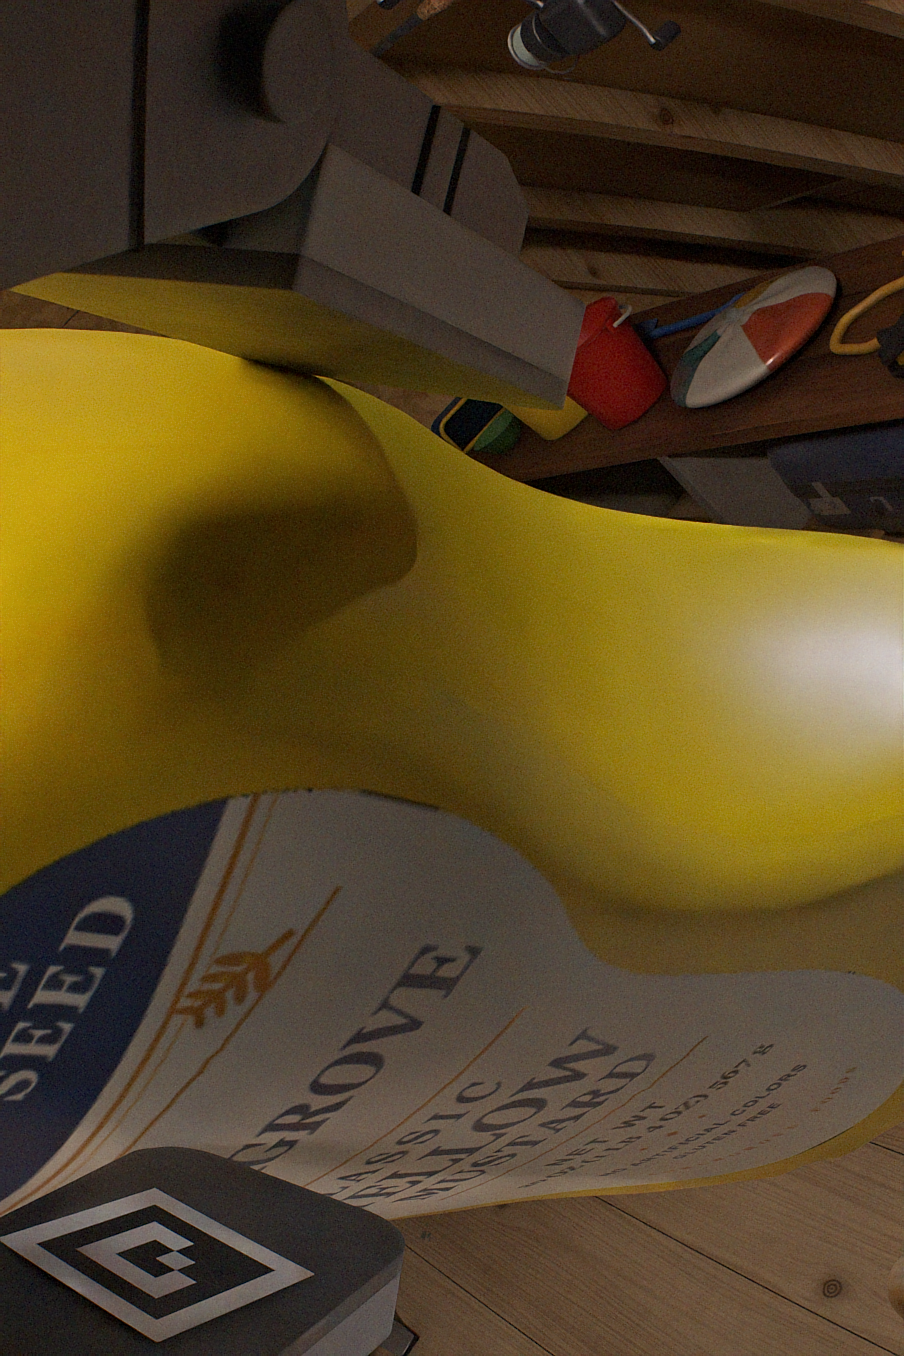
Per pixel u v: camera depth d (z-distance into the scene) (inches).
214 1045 3.90
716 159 85.02
